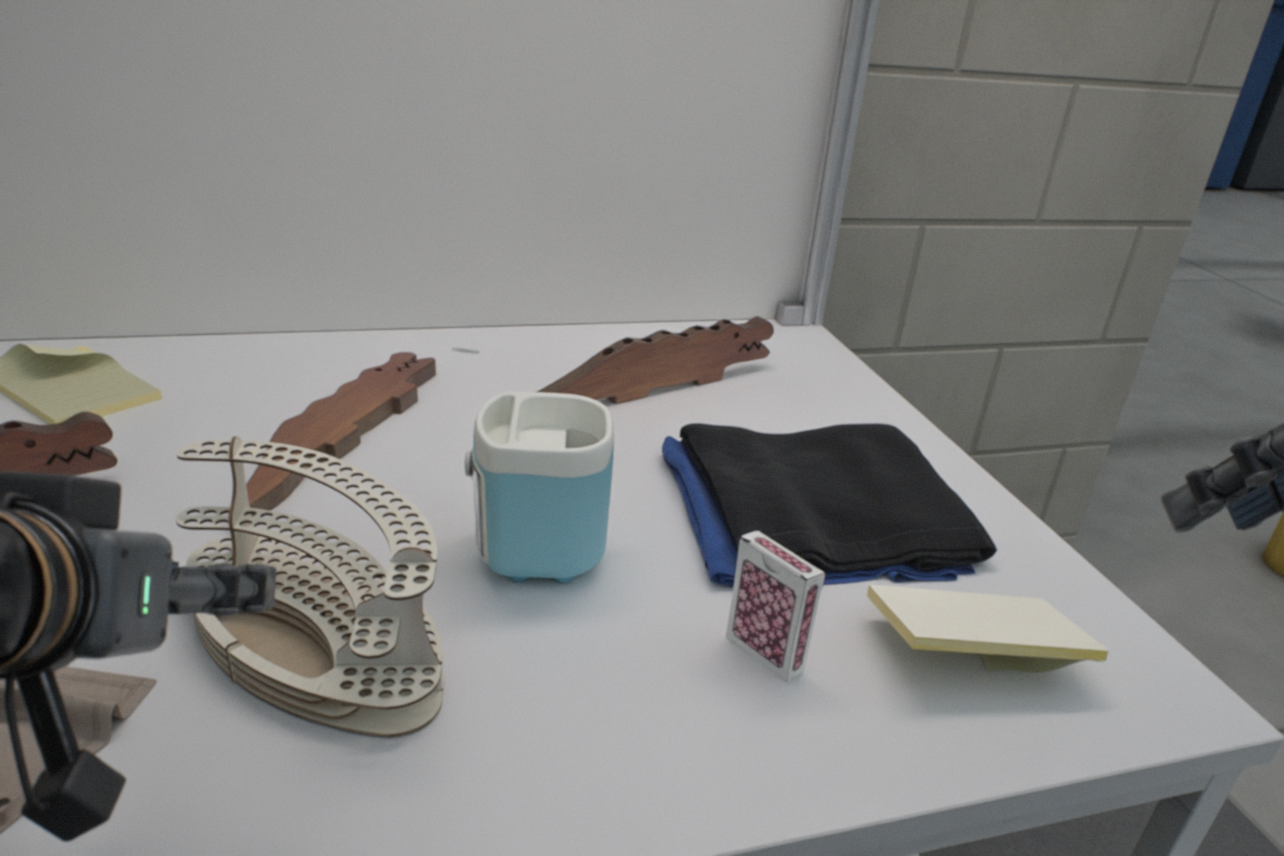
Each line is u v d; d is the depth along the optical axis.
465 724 0.664
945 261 1.523
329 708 0.646
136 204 1.053
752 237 1.294
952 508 0.912
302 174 1.087
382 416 1.005
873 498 0.918
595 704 0.692
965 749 0.689
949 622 0.738
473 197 1.157
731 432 0.982
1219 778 0.756
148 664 0.683
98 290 1.087
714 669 0.735
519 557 0.772
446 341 1.197
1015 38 1.362
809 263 1.328
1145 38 1.423
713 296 1.323
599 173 1.187
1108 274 1.635
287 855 0.564
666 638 0.760
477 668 0.712
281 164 1.075
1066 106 1.443
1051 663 0.771
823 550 0.844
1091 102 1.452
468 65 1.079
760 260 1.316
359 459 0.943
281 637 0.712
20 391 0.972
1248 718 0.747
